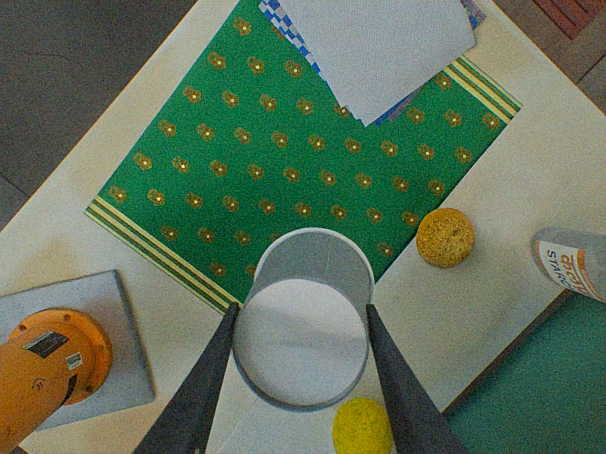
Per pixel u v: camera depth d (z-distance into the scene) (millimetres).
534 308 485
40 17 1225
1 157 1268
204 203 460
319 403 160
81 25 1229
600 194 468
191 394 117
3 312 458
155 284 469
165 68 443
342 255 217
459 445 102
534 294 481
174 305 473
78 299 458
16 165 1272
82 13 1226
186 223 462
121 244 464
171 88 445
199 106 447
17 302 457
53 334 421
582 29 476
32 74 1243
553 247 425
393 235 468
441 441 103
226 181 457
